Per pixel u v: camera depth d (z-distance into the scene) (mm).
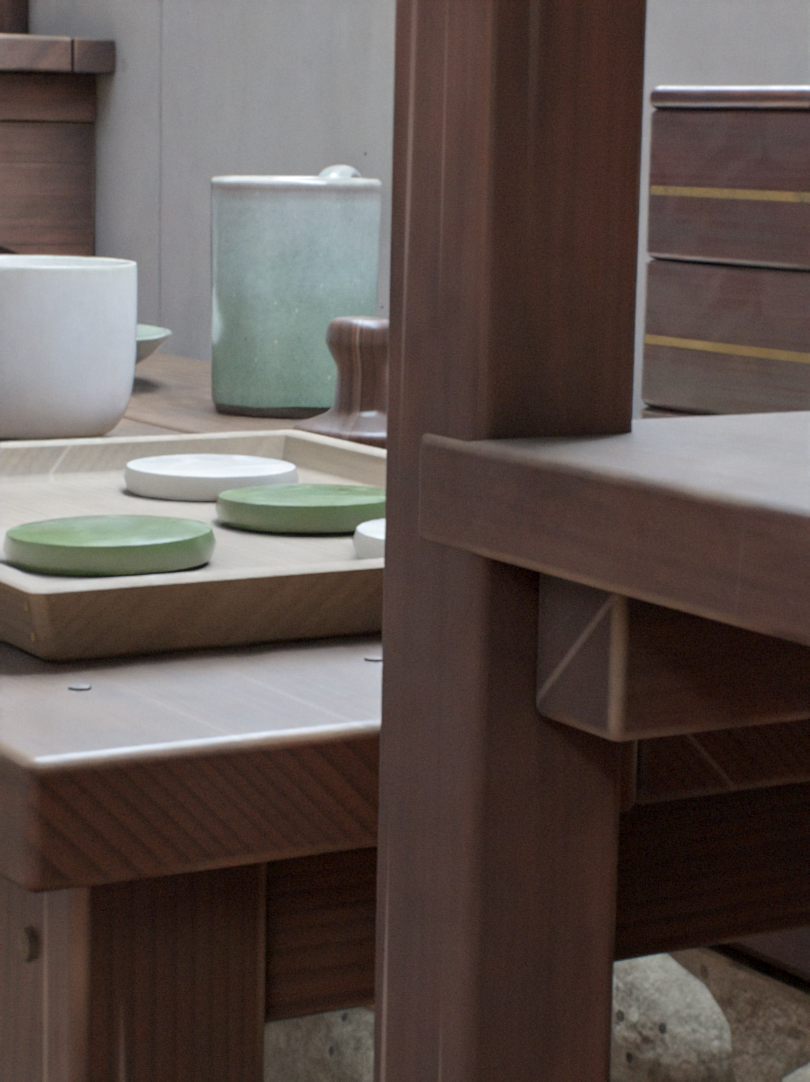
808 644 448
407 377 556
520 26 524
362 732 636
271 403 1292
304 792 629
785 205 832
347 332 1111
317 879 694
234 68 1696
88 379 1151
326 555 828
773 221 837
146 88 1809
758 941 1257
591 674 527
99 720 633
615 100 538
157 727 627
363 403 1118
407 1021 573
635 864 748
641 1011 1323
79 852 600
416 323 552
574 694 532
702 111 863
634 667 521
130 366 1176
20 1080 683
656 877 753
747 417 588
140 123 1820
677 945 760
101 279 1148
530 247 533
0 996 691
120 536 787
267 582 718
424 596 555
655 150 883
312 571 724
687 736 692
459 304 537
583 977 567
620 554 492
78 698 657
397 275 557
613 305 545
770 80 1233
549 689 540
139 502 935
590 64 534
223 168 1717
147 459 975
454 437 541
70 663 699
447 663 549
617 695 521
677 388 882
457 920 552
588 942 566
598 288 543
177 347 1792
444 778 553
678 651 527
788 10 1219
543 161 532
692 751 694
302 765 628
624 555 491
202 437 1028
